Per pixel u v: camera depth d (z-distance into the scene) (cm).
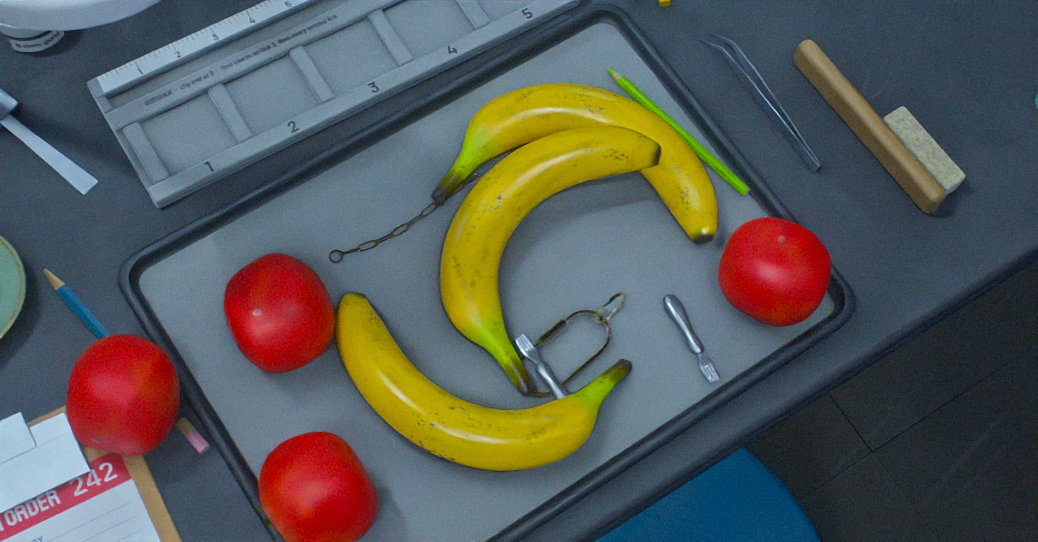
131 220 81.6
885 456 173.9
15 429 74.6
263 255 80.8
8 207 81.4
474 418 73.9
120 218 81.6
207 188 82.7
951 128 88.1
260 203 82.0
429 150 84.3
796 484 171.7
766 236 77.4
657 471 77.6
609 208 83.6
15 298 77.9
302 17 87.5
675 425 77.4
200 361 77.9
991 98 89.2
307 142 84.5
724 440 78.7
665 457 78.0
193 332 78.6
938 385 178.3
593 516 76.3
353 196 82.7
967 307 183.1
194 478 75.6
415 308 80.1
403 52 86.4
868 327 82.1
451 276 78.2
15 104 83.8
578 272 81.7
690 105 86.1
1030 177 87.0
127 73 84.4
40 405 76.7
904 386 177.9
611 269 82.0
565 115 82.8
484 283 78.2
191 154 83.1
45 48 85.4
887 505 171.3
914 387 178.0
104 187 82.3
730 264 77.9
